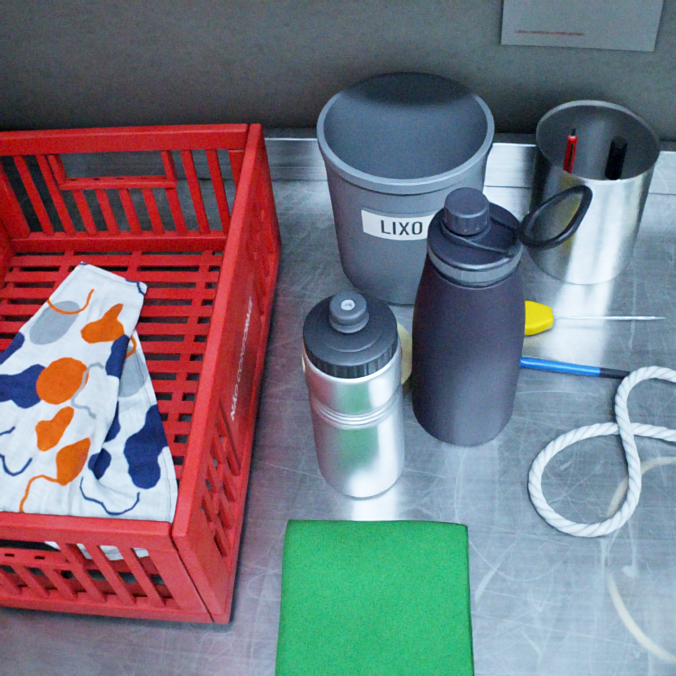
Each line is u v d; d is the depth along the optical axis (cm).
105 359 83.5
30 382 84.2
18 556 63.2
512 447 78.7
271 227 87.1
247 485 78.1
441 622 68.6
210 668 68.4
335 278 91.6
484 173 80.6
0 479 77.7
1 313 89.9
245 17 86.7
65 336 86.9
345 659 67.2
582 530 72.4
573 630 68.4
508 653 67.7
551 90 89.9
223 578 67.5
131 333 86.1
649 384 81.7
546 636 68.3
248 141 79.3
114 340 84.7
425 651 67.2
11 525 58.1
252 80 92.9
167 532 57.2
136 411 81.5
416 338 71.8
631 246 87.5
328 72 91.2
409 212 77.9
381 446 70.9
